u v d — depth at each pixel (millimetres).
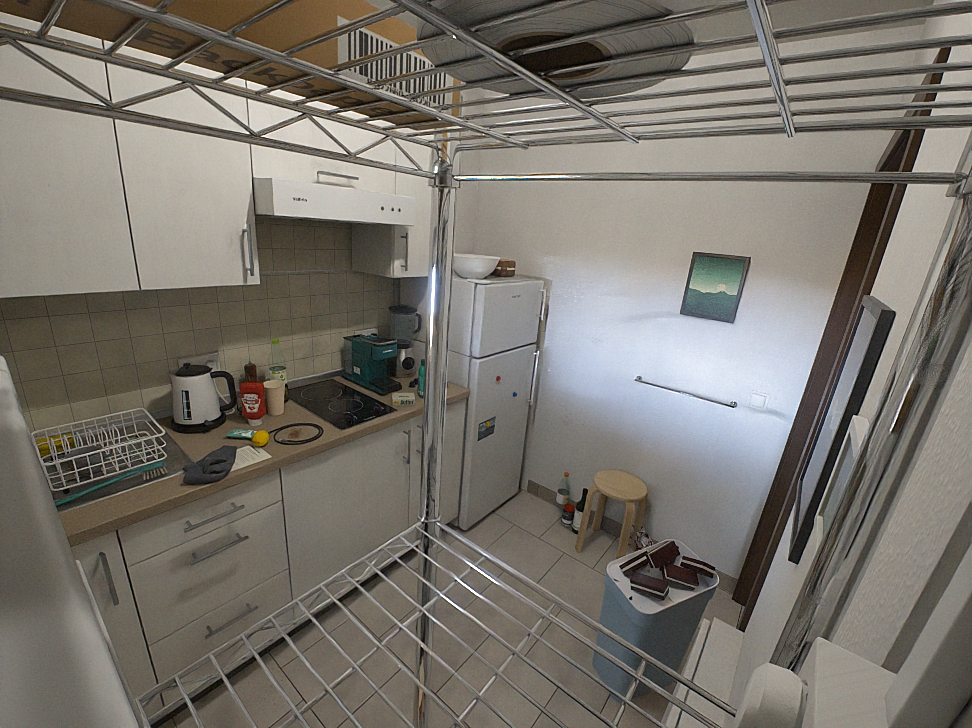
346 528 1742
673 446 2204
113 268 1139
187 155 1203
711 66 164
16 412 138
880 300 661
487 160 2578
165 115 1139
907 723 164
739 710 221
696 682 937
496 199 2594
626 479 2298
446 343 426
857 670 196
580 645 1812
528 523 2569
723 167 1820
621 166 2090
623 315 2236
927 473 266
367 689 1568
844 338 850
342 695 1539
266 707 1475
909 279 496
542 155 2344
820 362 1692
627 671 334
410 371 2223
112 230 1116
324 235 1938
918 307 204
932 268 199
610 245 2205
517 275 2608
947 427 257
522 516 2629
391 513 1940
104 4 133
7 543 83
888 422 215
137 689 1230
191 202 1241
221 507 1300
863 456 228
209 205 1280
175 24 147
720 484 2091
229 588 1390
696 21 144
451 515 2342
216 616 1378
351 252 2072
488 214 2653
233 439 1489
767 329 1837
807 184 1651
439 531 499
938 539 222
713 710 879
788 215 1710
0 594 72
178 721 1404
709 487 2128
